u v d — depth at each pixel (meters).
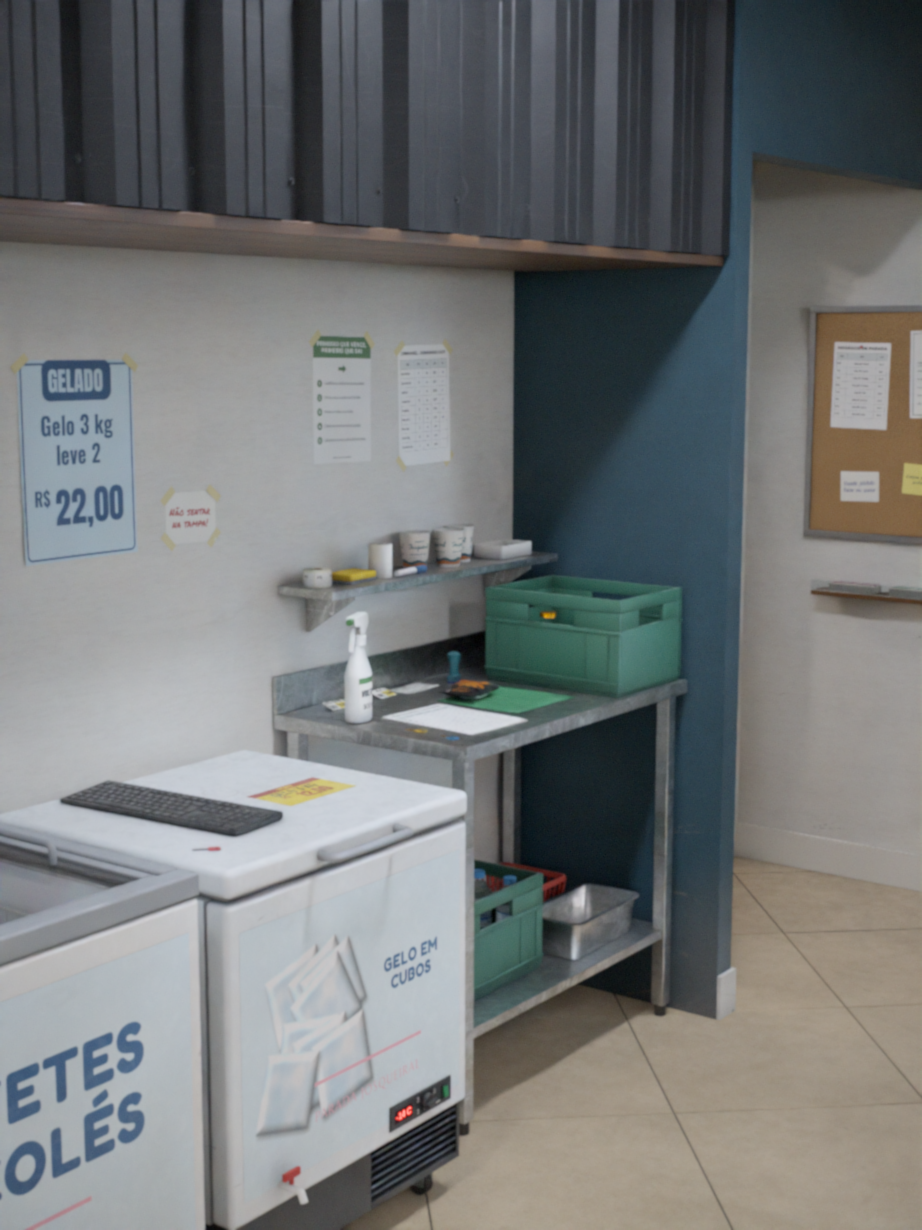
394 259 3.995
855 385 5.605
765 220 5.737
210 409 3.838
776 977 4.927
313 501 4.139
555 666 4.376
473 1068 4.308
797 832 5.946
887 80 4.925
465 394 4.581
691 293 4.396
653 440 4.513
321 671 4.198
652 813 4.656
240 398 3.910
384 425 4.325
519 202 3.590
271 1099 3.155
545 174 3.678
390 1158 3.647
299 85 3.081
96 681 3.646
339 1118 3.320
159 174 2.795
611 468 4.599
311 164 3.101
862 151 4.838
